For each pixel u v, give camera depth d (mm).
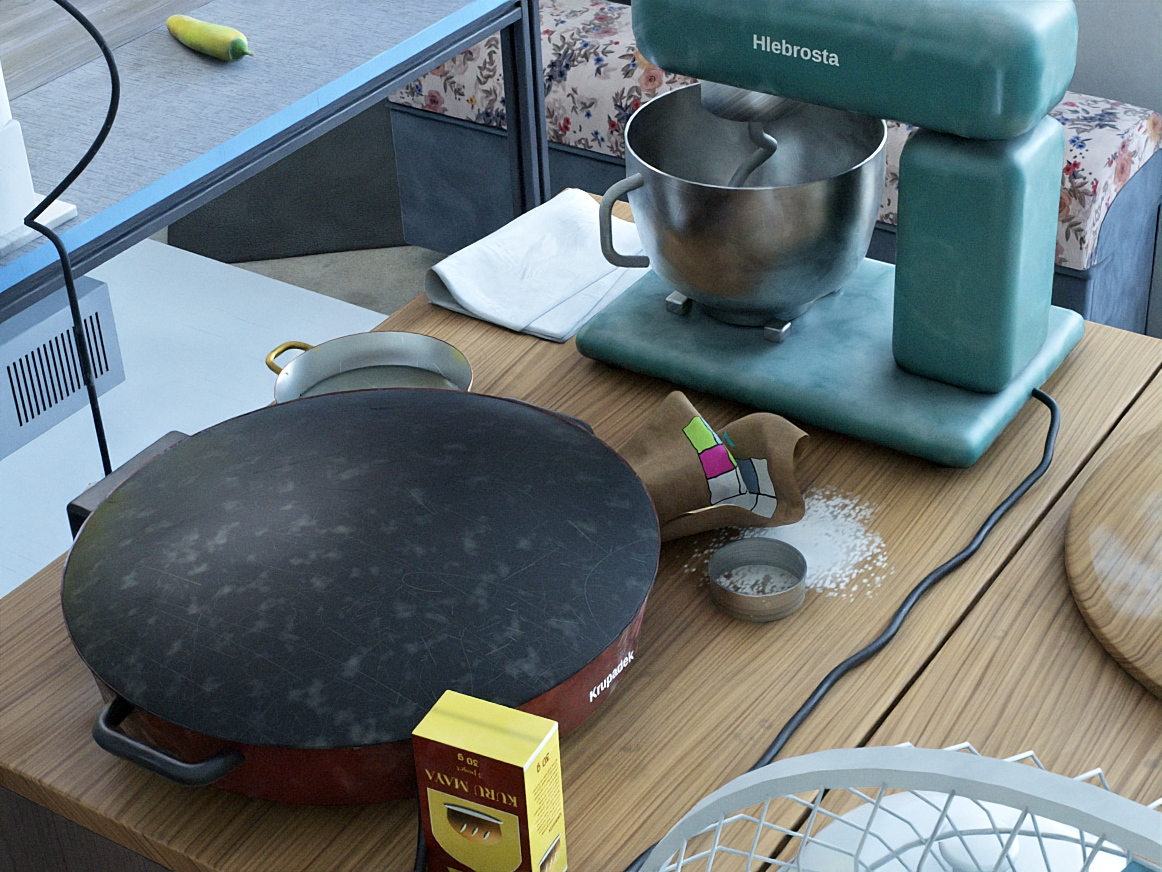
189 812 1264
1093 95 3005
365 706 1213
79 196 1989
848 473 1526
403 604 1265
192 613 1276
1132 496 1456
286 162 3823
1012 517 1472
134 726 1271
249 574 1294
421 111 3282
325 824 1250
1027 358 1550
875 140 1622
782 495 1465
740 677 1343
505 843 1160
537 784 1142
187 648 1256
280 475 1378
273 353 1636
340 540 1310
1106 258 2788
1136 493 1459
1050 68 1410
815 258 1556
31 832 1329
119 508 1392
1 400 2604
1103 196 2727
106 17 2355
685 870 1205
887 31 1425
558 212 1830
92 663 1268
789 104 1546
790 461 1442
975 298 1495
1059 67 1424
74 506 1422
